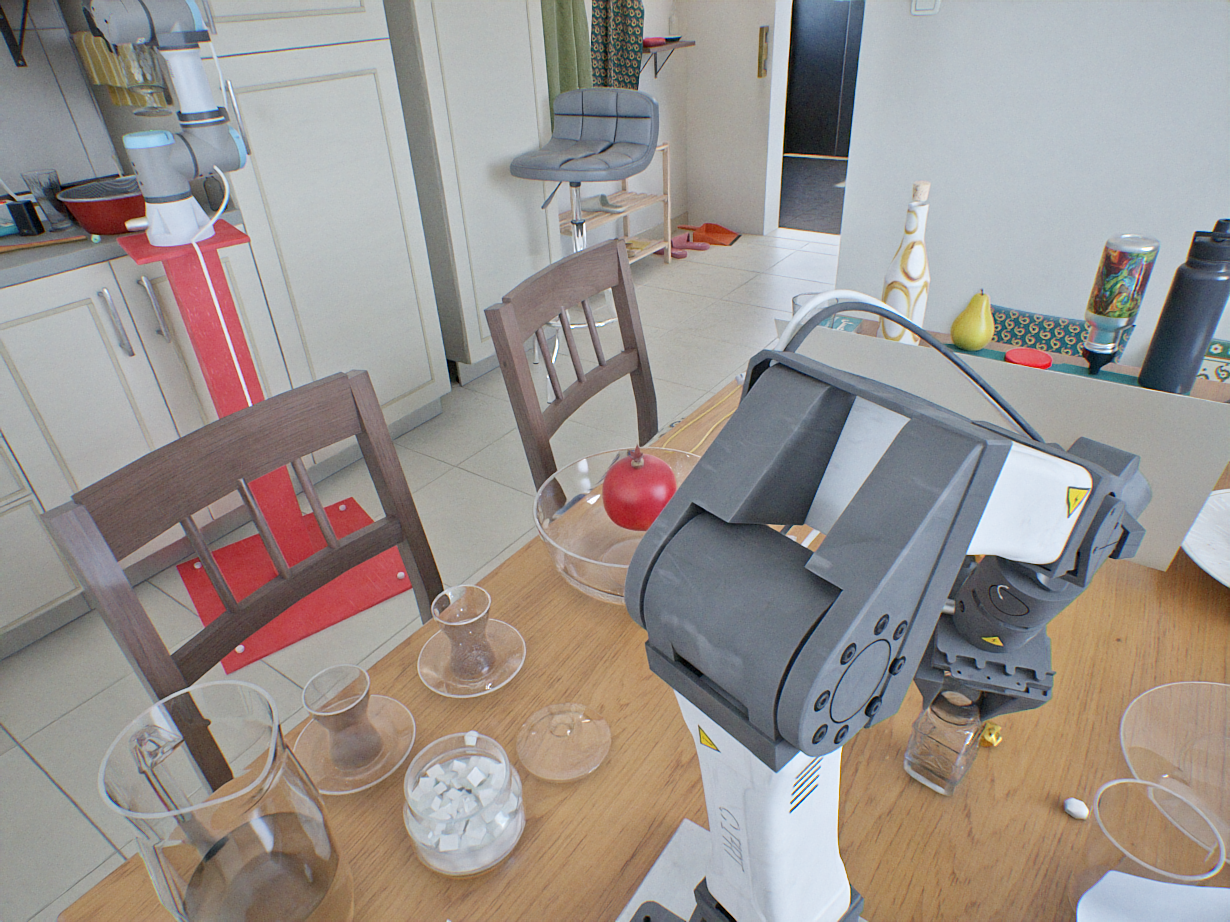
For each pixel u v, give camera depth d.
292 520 2.037
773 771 0.286
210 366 1.758
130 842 1.503
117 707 1.794
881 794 0.669
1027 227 2.428
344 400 1.086
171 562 2.230
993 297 2.582
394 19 2.453
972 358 0.737
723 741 0.316
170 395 2.018
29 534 1.842
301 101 2.080
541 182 3.060
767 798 0.318
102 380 1.876
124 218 1.840
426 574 1.233
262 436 1.016
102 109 2.200
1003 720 0.727
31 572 1.869
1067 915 0.578
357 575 2.137
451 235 2.764
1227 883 0.593
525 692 0.787
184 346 2.012
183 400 2.050
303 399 1.043
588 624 0.865
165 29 1.500
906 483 0.260
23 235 1.881
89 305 1.806
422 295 2.610
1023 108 2.291
